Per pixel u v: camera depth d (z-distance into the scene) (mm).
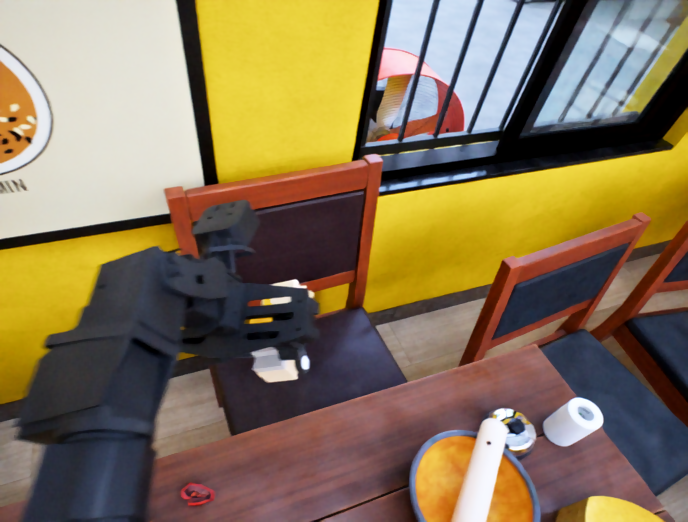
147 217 866
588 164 1291
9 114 640
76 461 196
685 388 1144
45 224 802
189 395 1382
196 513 516
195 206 754
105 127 703
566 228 1557
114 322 236
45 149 697
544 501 559
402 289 1494
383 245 1255
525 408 646
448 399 645
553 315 1113
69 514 182
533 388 670
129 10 591
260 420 894
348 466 567
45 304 984
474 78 3321
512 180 1224
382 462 574
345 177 844
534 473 582
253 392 934
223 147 829
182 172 816
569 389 674
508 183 1229
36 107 645
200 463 554
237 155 853
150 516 510
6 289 914
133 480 195
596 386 1108
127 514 186
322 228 904
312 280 1004
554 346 1182
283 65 745
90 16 582
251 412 904
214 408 1361
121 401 216
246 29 680
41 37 581
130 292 245
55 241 836
